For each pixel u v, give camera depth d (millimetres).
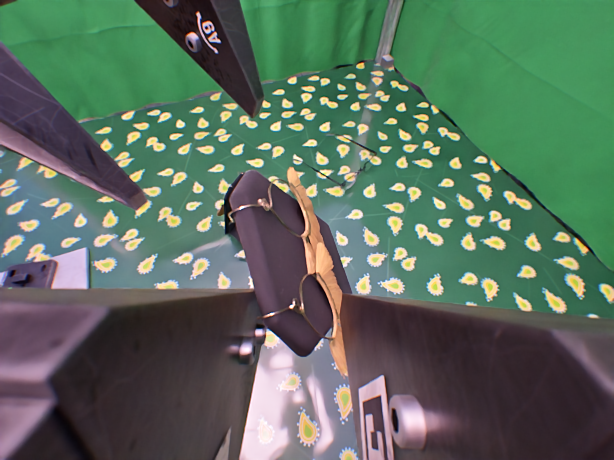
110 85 654
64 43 562
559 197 537
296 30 719
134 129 674
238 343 56
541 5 467
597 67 430
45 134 69
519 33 510
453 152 649
